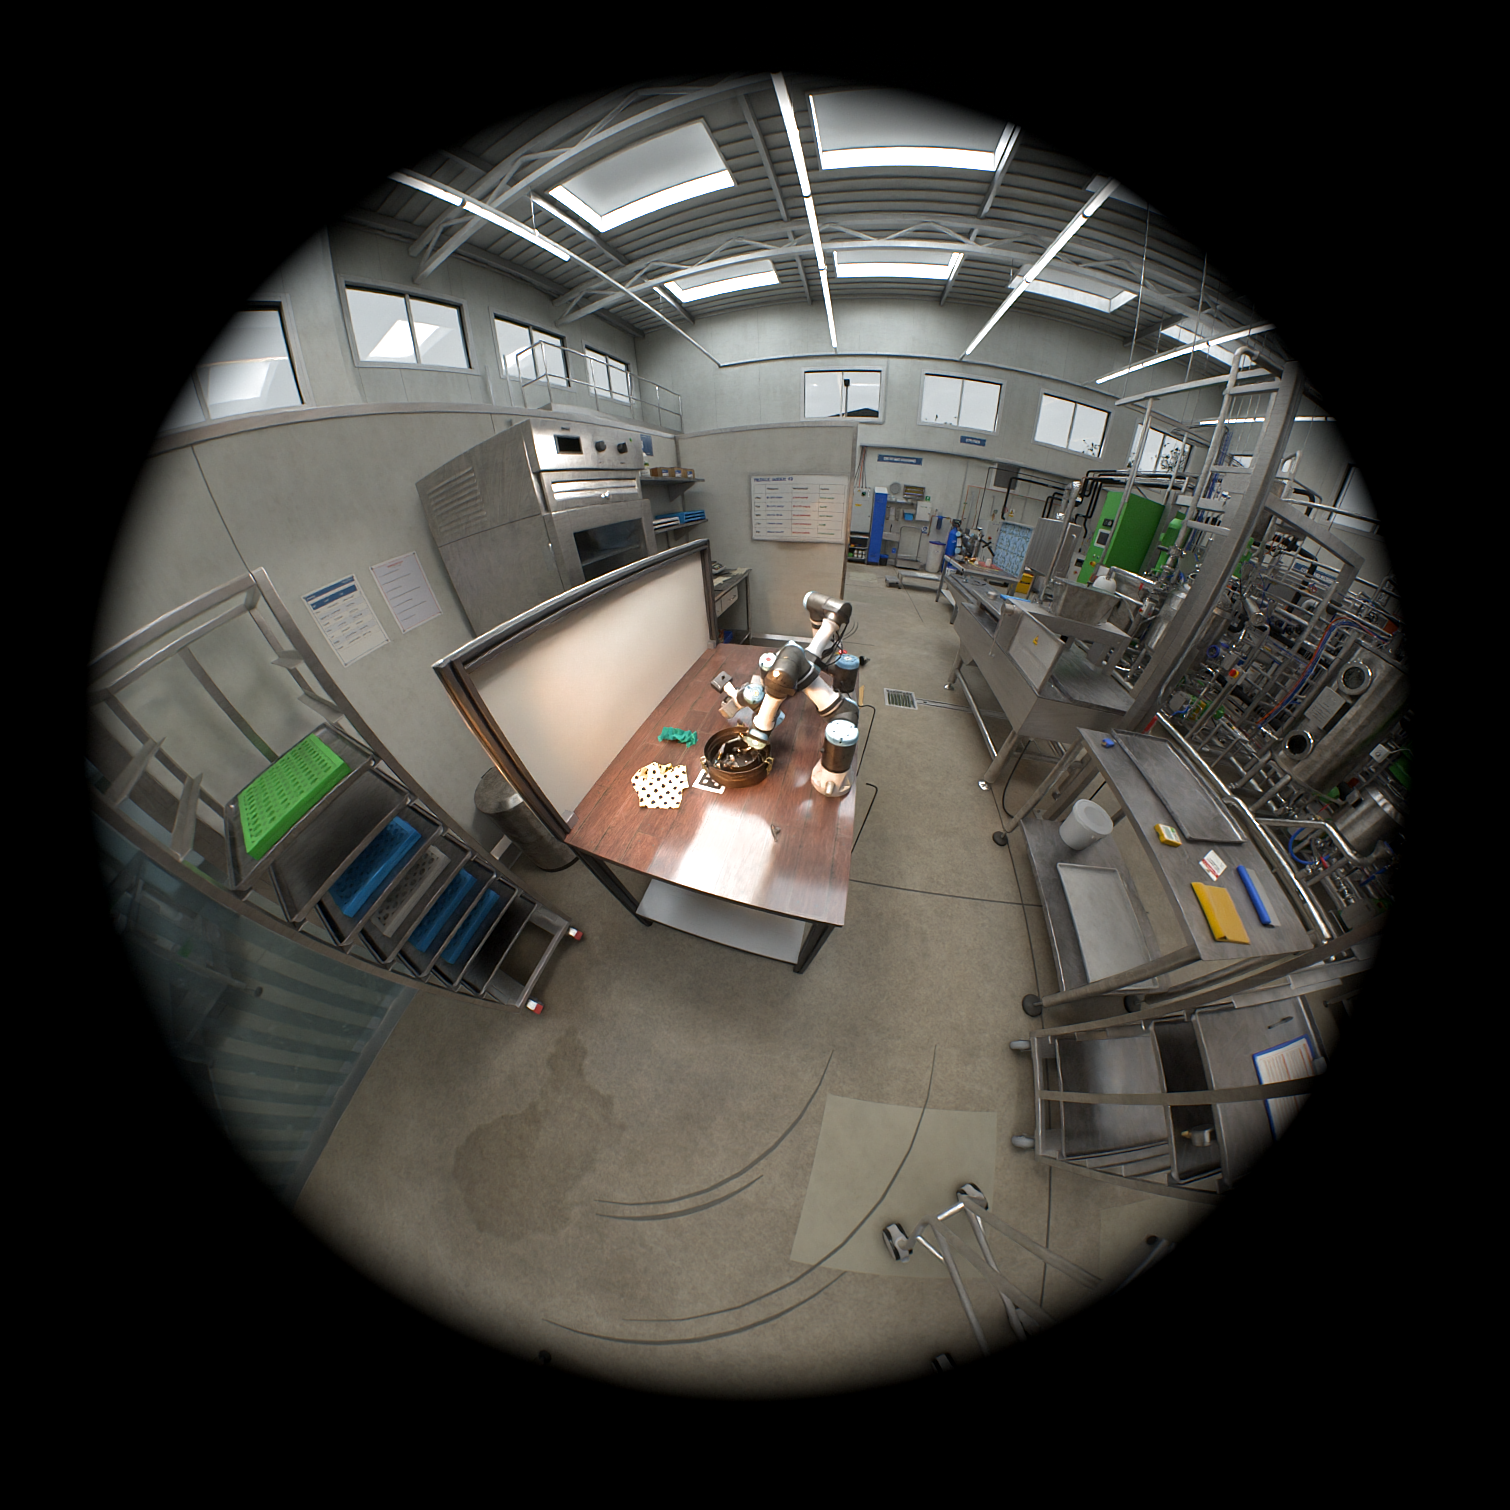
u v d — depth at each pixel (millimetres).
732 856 770
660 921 1186
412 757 1050
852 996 1105
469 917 863
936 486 6049
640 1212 514
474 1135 607
